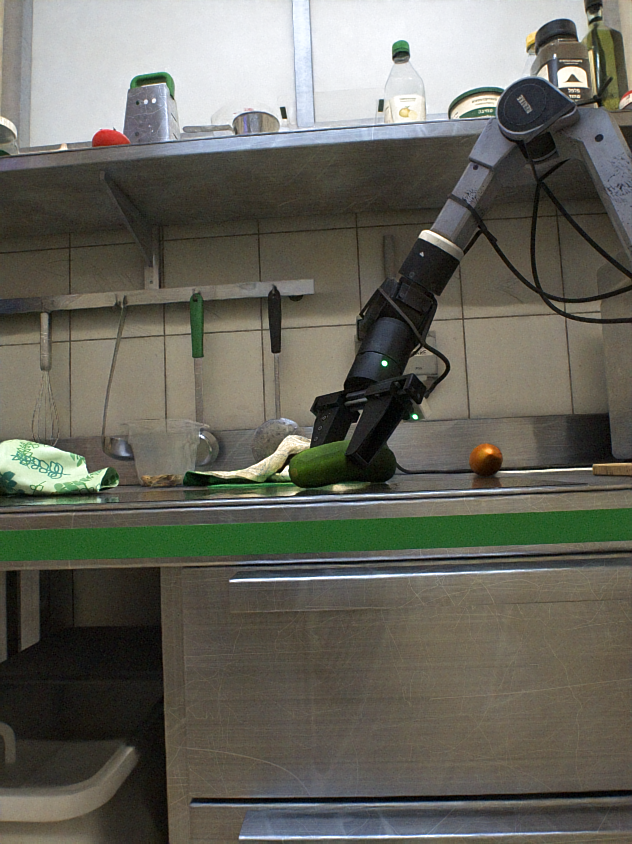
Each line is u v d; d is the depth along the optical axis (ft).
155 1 4.418
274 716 1.456
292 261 3.858
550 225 3.770
